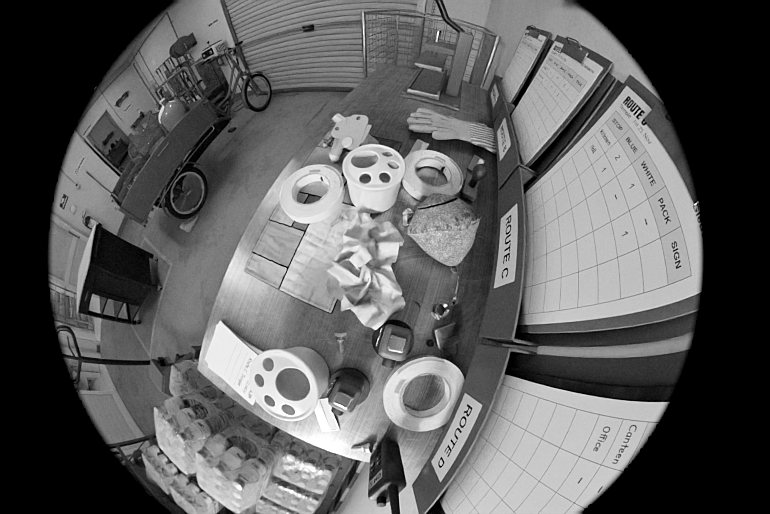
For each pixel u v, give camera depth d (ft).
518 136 0.964
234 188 4.823
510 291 0.673
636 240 0.192
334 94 6.317
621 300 0.220
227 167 5.155
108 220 3.505
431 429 0.771
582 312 0.352
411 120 1.433
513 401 0.467
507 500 0.171
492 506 0.188
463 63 1.268
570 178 0.492
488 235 1.193
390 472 0.517
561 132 0.566
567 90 0.407
